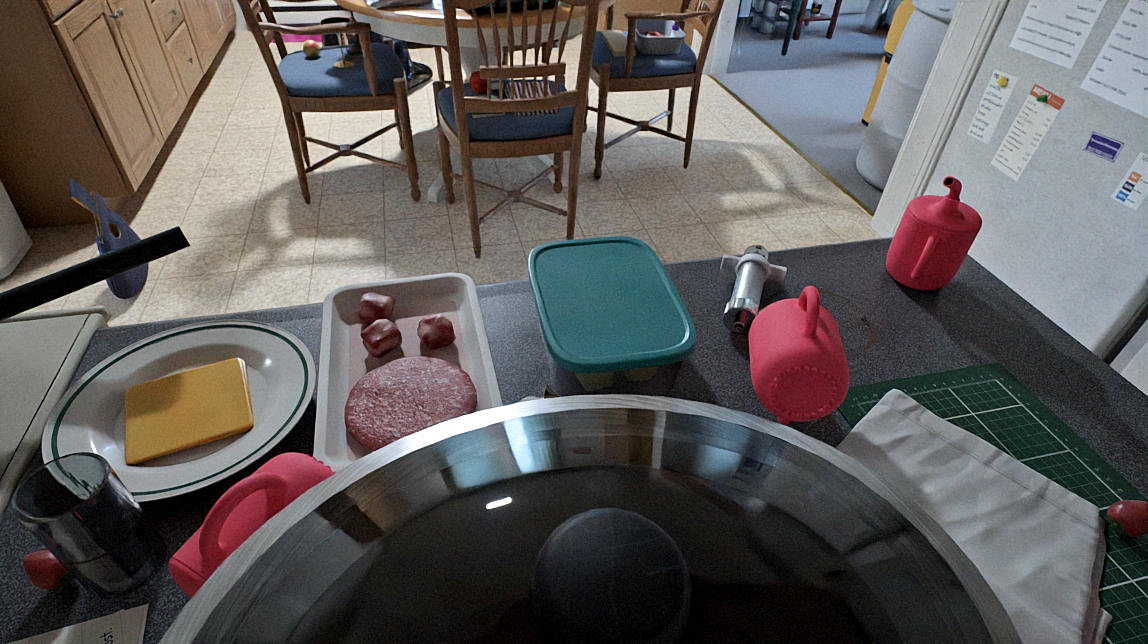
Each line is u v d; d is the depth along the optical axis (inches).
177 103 112.41
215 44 139.23
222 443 18.52
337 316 22.72
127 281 77.28
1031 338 23.98
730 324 23.33
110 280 75.94
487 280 85.48
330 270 85.93
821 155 119.95
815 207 104.32
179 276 83.68
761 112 135.55
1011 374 22.25
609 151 117.92
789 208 103.75
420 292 24.11
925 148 87.37
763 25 180.89
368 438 18.50
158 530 16.58
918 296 25.79
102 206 75.79
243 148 113.37
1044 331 24.33
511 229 95.66
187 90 118.21
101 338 22.09
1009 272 75.43
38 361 21.15
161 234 21.24
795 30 177.16
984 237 78.22
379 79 89.23
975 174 78.33
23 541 16.20
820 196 107.33
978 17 76.70
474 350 21.79
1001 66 73.01
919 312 24.97
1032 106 69.94
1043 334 24.19
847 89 148.57
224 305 79.41
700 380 21.60
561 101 76.90
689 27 150.90
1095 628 15.30
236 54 151.89
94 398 19.18
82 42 82.48
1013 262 74.73
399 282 23.79
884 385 21.59
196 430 18.55
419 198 101.04
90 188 89.53
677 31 100.29
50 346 21.72
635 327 20.01
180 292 81.09
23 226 85.99
